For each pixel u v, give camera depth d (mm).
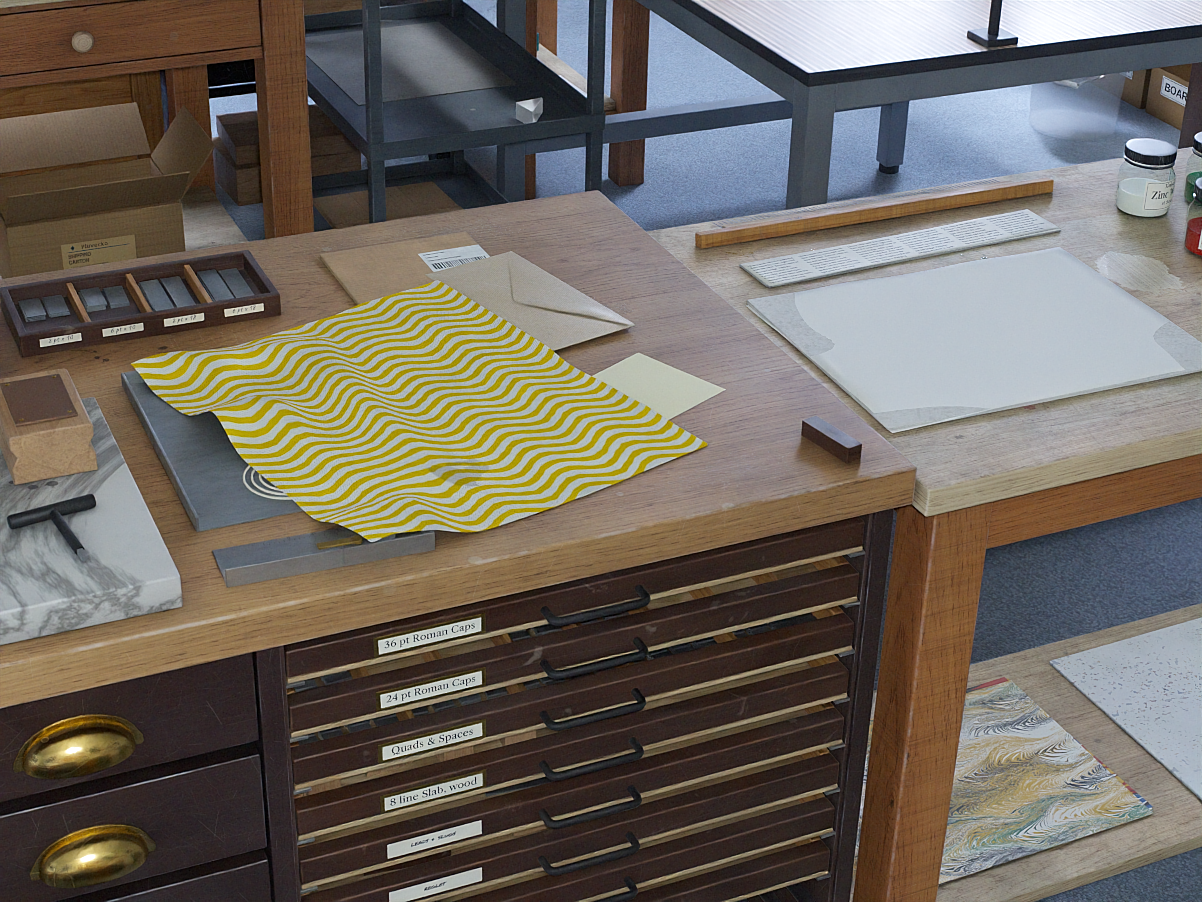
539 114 3686
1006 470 1830
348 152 4596
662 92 5269
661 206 4590
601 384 1909
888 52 3142
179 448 1785
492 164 4792
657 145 4929
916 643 1949
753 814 2040
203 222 3899
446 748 1763
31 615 1516
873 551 1859
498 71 3891
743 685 1903
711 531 1726
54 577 1547
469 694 1745
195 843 1688
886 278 2179
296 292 2078
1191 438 1910
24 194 3355
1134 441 1884
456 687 1734
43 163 3684
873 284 2163
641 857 1938
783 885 2033
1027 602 3198
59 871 1620
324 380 1888
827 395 1906
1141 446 1886
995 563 3297
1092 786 2474
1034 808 2435
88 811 1628
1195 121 4927
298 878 1759
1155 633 2766
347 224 4088
